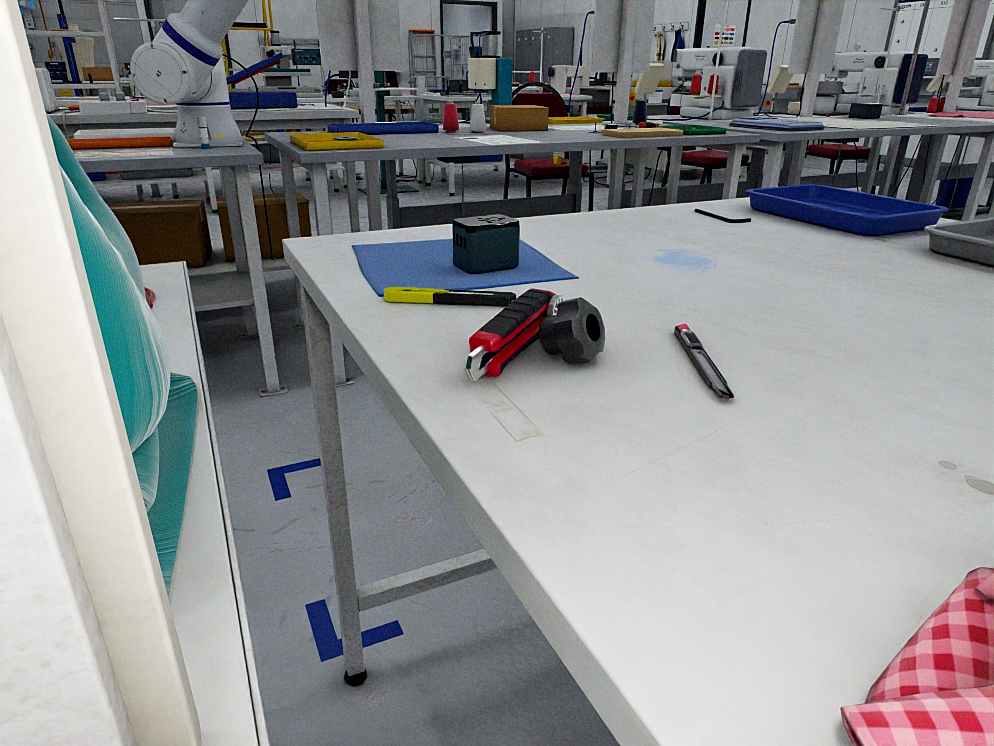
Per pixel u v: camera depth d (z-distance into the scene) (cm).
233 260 296.8
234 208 253.2
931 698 19.3
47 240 14.3
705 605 28.4
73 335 15.2
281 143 223.3
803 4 362.9
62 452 16.0
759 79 354.8
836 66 444.0
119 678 18.9
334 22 268.8
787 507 34.9
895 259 81.5
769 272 75.8
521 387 47.8
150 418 26.9
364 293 67.6
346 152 201.2
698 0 1037.0
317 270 75.1
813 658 25.9
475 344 47.9
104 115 241.5
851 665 25.6
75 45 811.2
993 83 457.3
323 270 75.2
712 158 448.0
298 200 303.1
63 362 15.3
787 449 40.3
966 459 39.4
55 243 14.4
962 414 44.6
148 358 26.7
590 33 1305.3
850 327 59.6
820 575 30.2
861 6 805.2
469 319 60.8
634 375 49.9
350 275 73.4
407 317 61.1
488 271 74.2
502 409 44.7
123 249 38.1
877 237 92.4
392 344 55.1
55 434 15.8
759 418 43.8
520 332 52.9
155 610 18.6
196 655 25.8
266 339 218.5
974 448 40.5
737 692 24.5
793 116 410.8
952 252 82.1
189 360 51.8
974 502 35.4
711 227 97.5
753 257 81.9
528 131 271.5
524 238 90.2
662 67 379.5
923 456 39.6
